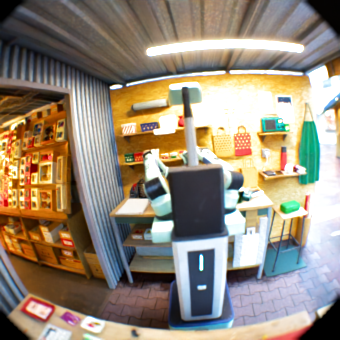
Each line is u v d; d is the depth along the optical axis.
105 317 1.331
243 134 1.894
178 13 0.843
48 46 0.871
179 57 1.605
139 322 1.285
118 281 1.875
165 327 1.215
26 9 0.485
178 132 2.037
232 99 1.869
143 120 2.070
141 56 1.457
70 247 1.846
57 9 0.583
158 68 1.825
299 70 1.689
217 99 1.897
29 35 0.658
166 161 1.947
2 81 0.691
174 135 2.051
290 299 1.167
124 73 1.864
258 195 1.627
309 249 1.740
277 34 0.990
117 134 2.150
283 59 1.390
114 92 2.055
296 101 1.729
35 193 1.846
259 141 1.909
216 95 1.890
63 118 2.036
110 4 0.675
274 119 1.732
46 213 1.825
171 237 0.922
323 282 1.156
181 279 0.950
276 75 1.714
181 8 0.790
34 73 0.955
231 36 1.133
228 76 1.822
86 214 1.562
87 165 1.616
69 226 1.762
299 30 0.858
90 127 1.700
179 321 1.054
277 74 1.708
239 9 0.762
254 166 1.884
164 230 0.997
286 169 1.735
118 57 1.400
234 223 0.960
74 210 2.018
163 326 1.228
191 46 1.173
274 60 1.544
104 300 1.558
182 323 1.032
